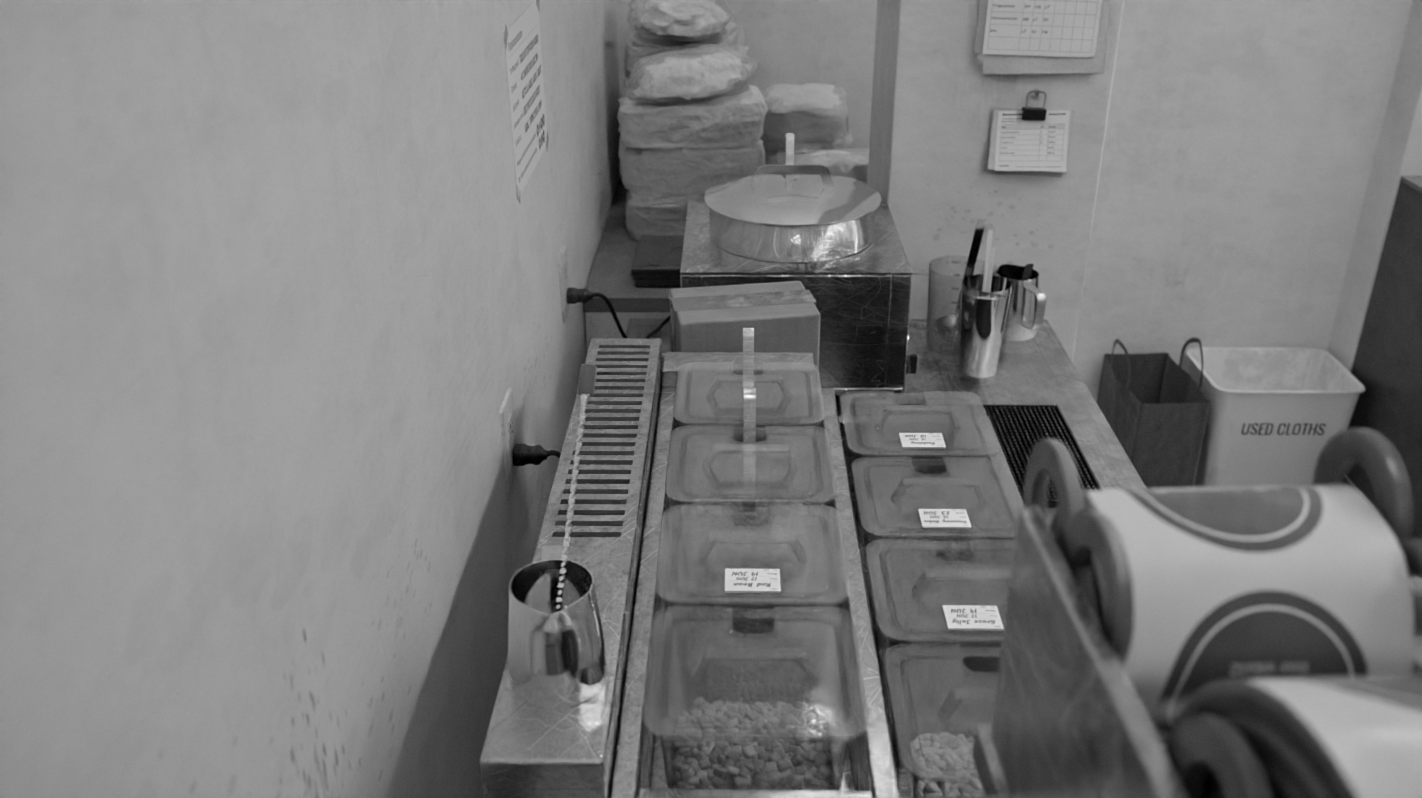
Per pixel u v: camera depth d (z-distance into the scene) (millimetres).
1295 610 525
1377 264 3015
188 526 633
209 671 659
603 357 1528
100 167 544
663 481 1340
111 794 556
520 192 1601
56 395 509
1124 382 3301
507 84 1514
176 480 619
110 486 554
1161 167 3046
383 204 982
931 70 2035
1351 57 2916
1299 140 3009
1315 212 3091
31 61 491
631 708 1009
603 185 2621
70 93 519
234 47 689
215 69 664
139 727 582
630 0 2889
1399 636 526
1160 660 523
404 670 1049
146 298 587
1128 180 3063
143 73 583
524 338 1643
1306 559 531
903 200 2137
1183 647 523
